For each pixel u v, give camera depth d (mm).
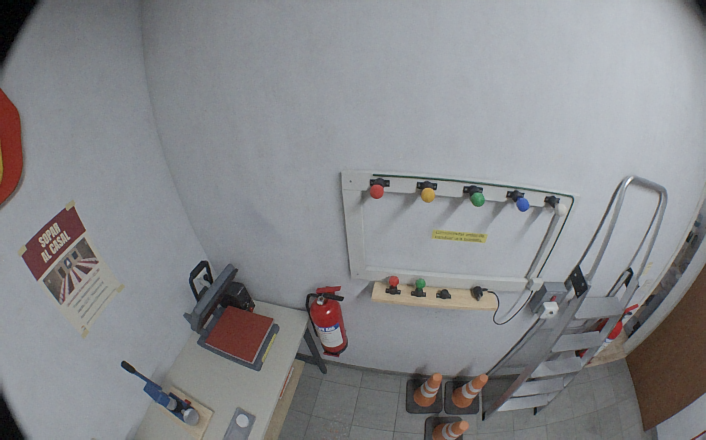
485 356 1229
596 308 680
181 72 563
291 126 650
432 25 422
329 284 1046
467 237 757
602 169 498
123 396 476
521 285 803
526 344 1100
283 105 614
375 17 434
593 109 413
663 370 584
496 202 666
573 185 562
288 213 849
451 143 596
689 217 386
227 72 562
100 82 363
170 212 881
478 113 531
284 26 469
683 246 1595
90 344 397
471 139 576
